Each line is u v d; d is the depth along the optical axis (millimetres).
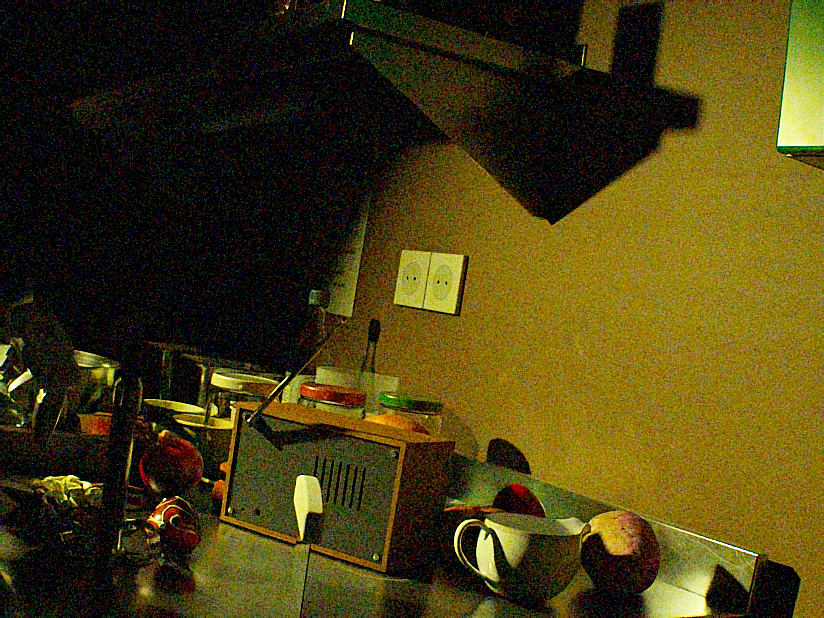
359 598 923
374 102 1906
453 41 1340
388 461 1029
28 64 4018
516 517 1052
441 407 1442
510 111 1426
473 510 1171
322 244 1992
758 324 1149
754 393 1141
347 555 1042
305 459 1078
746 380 1152
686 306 1242
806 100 953
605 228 1374
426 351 1672
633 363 1302
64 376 714
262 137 2289
